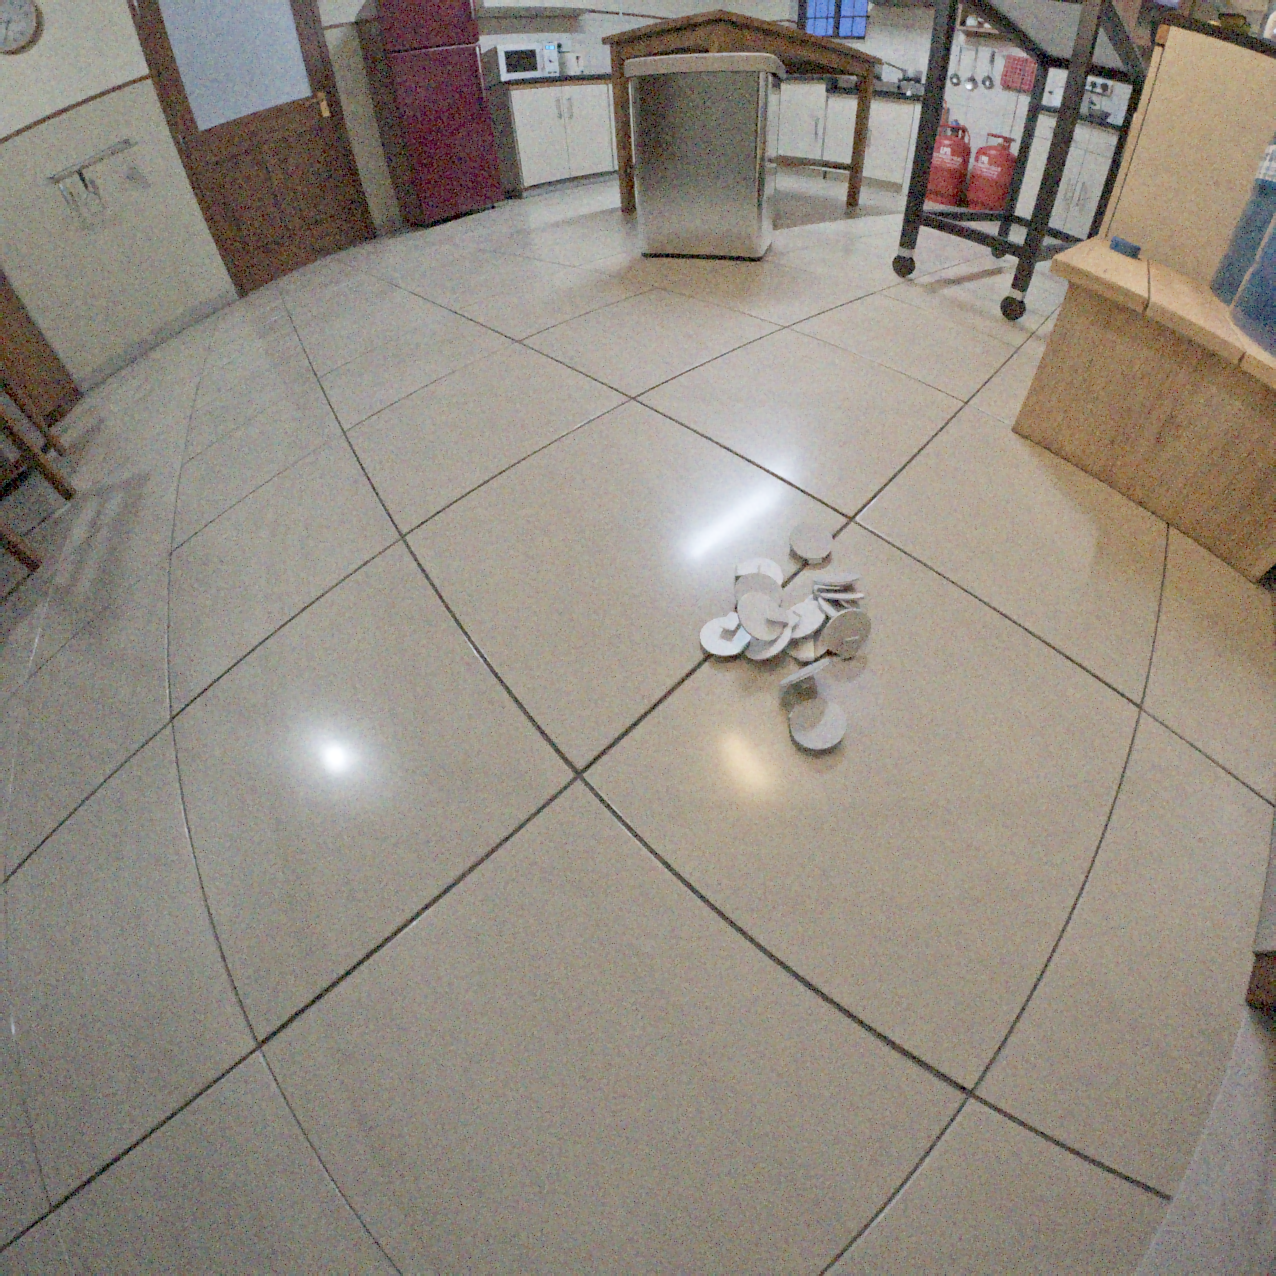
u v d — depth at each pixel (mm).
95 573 460
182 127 1034
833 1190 157
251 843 275
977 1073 205
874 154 2769
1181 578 511
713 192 1113
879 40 2430
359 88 1648
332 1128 142
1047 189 802
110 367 1349
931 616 473
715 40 1098
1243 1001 188
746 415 699
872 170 2867
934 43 733
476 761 362
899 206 2384
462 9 1426
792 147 3111
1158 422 523
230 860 259
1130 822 319
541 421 690
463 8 1425
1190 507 543
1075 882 293
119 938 170
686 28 1115
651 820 342
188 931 204
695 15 1039
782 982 263
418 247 1812
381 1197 116
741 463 623
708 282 1122
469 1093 188
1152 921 258
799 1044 232
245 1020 175
